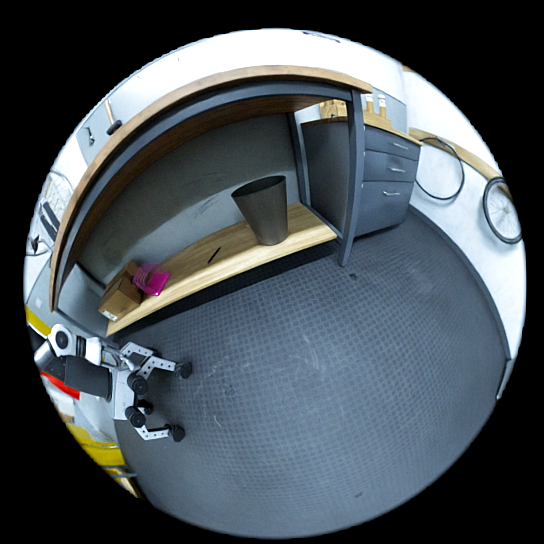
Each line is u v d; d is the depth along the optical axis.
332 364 0.522
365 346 0.524
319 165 0.644
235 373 0.577
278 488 0.175
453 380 0.208
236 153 0.601
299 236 0.710
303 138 0.599
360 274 0.735
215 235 0.911
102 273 0.699
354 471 0.171
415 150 0.305
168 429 0.335
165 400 0.501
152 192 0.563
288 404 0.461
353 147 0.283
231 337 0.688
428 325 0.453
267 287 0.818
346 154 0.413
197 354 0.660
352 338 0.562
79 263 0.429
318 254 0.881
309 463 0.263
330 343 0.576
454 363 0.257
